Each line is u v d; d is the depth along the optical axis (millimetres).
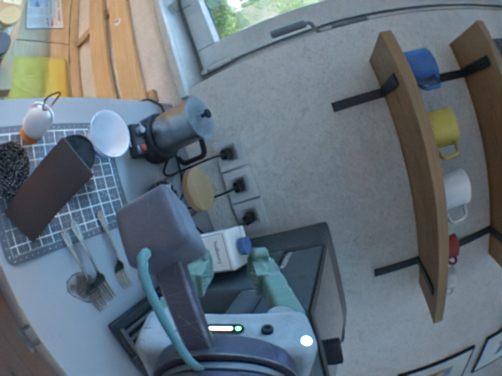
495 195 389
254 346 84
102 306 347
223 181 717
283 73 599
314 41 551
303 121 608
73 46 817
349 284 640
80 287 322
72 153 263
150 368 91
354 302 643
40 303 239
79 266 326
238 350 80
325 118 587
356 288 634
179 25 740
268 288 172
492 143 362
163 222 77
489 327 430
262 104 636
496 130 326
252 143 666
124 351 341
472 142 436
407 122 403
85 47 849
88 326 302
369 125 550
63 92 734
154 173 586
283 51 585
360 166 578
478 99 370
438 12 380
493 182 393
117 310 372
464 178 362
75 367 234
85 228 370
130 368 330
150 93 715
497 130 321
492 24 282
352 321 655
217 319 114
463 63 372
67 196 277
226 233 416
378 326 625
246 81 637
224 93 665
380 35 332
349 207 606
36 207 253
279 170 654
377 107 533
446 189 382
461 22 351
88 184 401
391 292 596
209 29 743
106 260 394
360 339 654
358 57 521
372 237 596
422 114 334
